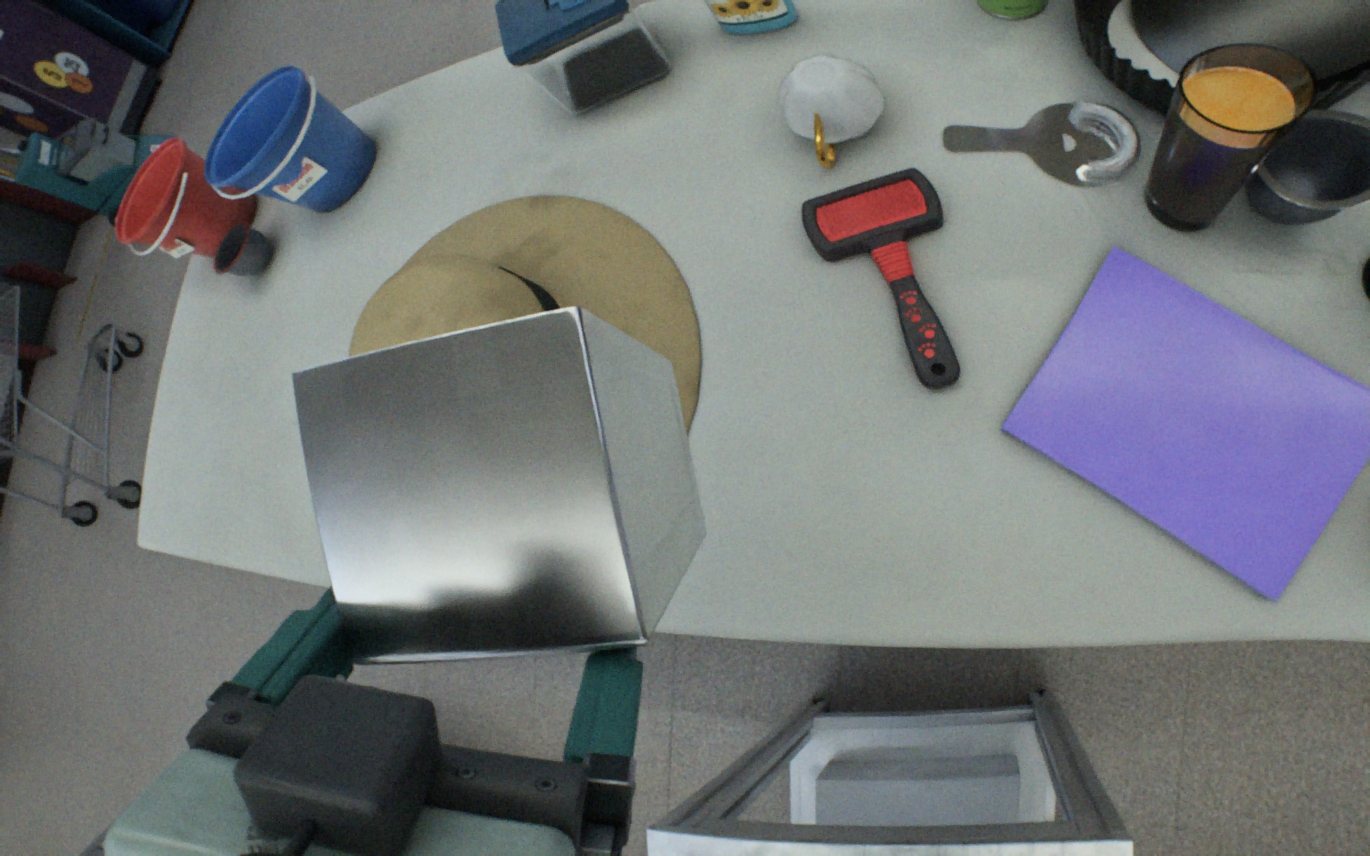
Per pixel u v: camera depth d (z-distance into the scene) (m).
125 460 2.263
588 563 0.193
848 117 0.469
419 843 0.111
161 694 1.908
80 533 2.369
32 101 2.640
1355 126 0.317
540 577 0.195
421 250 0.663
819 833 0.529
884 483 0.456
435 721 0.130
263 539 0.687
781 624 0.462
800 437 0.484
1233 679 0.869
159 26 3.376
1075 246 0.432
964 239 0.465
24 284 2.954
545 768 0.140
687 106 0.581
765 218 0.528
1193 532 0.360
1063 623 0.392
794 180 0.525
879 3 0.529
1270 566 0.334
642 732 1.243
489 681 1.391
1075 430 0.403
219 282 0.844
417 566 0.199
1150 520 0.381
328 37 2.348
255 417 0.733
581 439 0.193
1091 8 0.449
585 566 0.193
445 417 0.197
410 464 0.199
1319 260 0.357
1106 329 0.405
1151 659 0.934
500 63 0.699
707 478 0.504
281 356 0.734
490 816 0.125
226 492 0.734
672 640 1.259
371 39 2.175
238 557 0.703
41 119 2.779
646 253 0.556
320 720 0.117
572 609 0.194
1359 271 0.346
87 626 2.218
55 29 2.672
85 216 3.105
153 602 2.002
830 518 0.465
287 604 1.683
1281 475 0.341
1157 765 0.886
